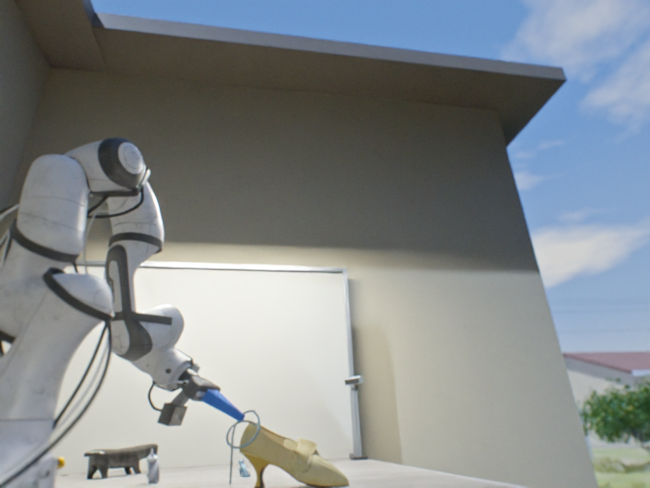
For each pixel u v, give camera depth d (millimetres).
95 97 2414
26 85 2205
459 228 2468
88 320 708
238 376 1837
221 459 1693
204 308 1931
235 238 2198
